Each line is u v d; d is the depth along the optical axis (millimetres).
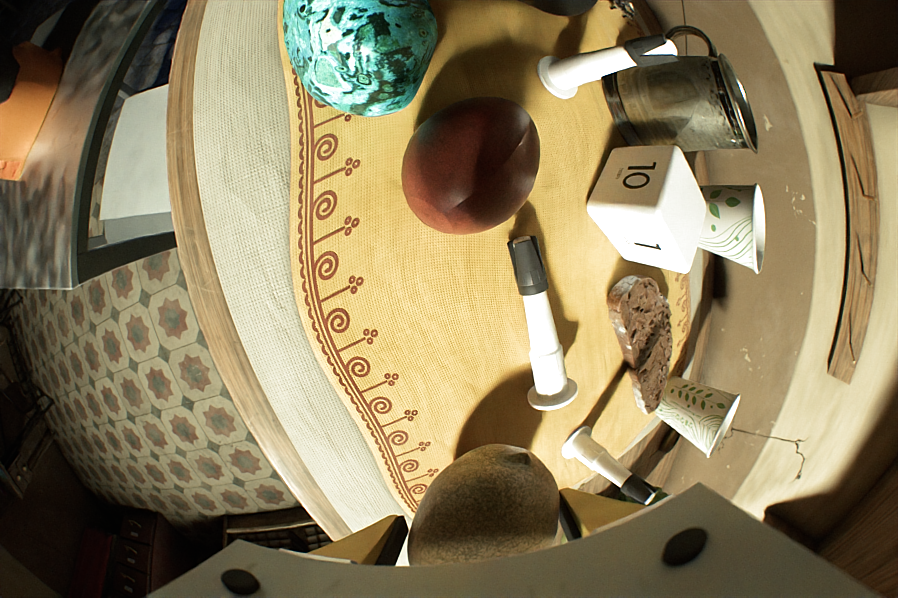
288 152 149
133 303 737
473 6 155
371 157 162
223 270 151
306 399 183
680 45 232
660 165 163
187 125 126
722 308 350
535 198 201
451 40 159
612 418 288
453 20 155
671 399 298
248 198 148
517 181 130
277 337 170
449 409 212
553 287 220
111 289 680
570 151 203
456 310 197
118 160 402
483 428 226
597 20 188
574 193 211
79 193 115
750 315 293
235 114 132
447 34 157
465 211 132
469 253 193
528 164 131
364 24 85
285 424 182
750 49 107
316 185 155
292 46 106
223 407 936
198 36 104
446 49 159
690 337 332
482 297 201
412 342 193
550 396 207
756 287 275
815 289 150
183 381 862
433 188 129
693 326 330
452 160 122
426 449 213
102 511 558
